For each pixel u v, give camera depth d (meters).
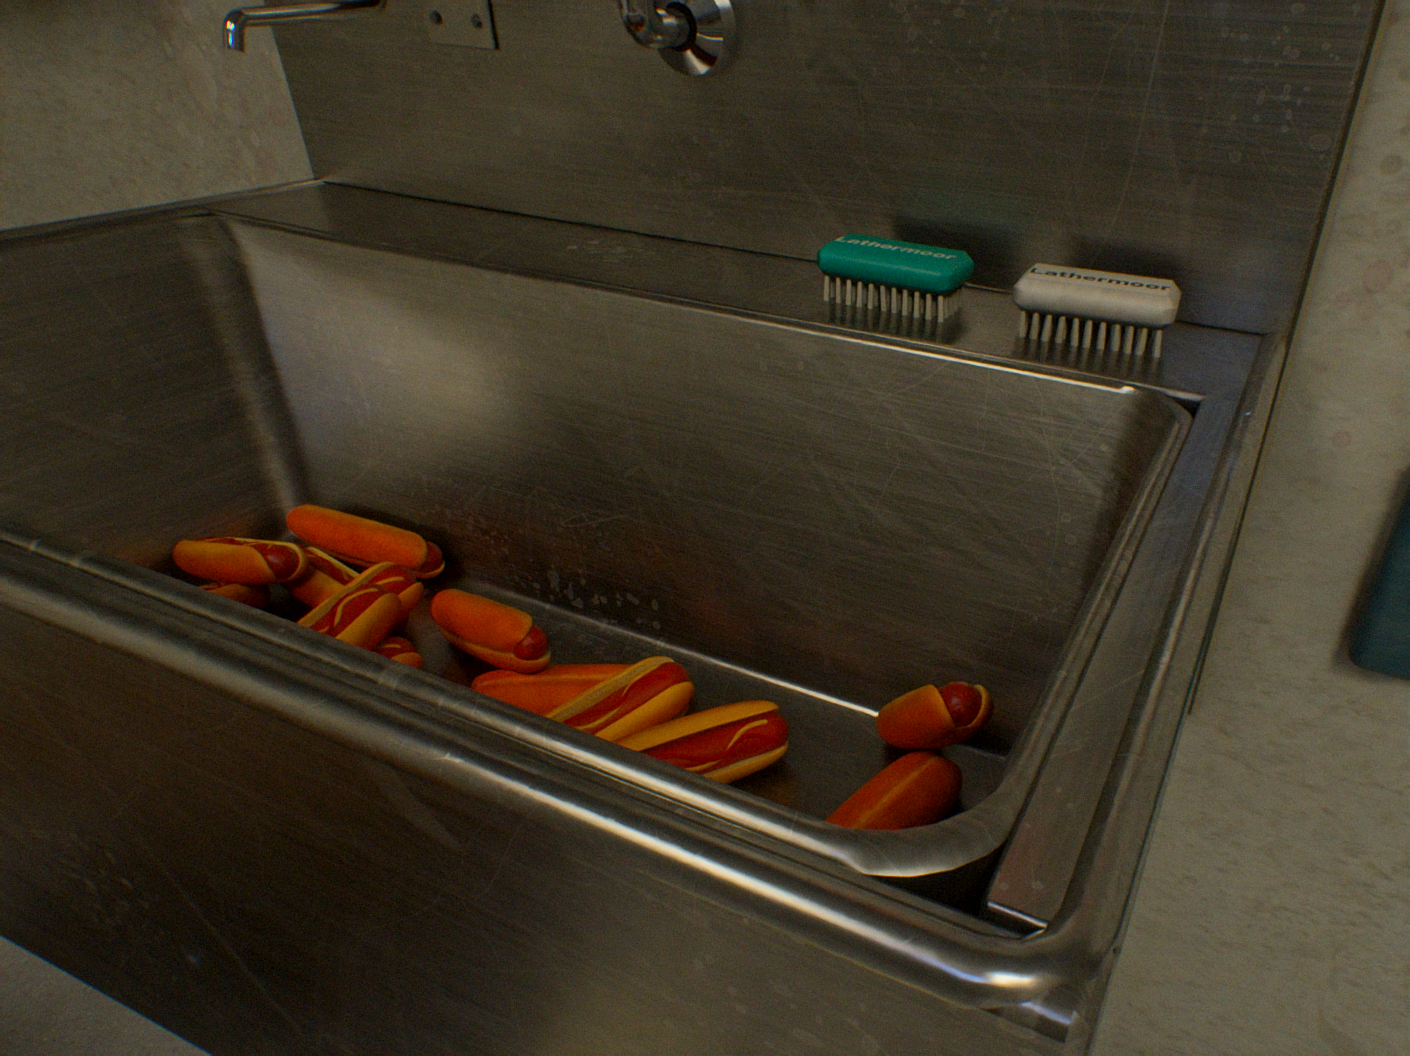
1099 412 0.506
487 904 0.276
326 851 0.304
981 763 0.627
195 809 0.332
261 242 0.707
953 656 0.615
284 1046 0.426
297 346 0.741
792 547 0.629
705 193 0.677
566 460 0.678
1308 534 0.641
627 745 0.565
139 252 0.682
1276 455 0.624
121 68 0.885
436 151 0.756
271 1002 0.403
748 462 0.614
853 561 0.614
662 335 0.598
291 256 0.701
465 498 0.739
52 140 0.974
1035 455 0.531
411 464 0.747
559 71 0.678
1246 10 0.498
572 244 0.687
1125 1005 0.945
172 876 0.376
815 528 0.615
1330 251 0.555
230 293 0.734
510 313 0.640
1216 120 0.527
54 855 0.424
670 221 0.700
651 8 0.564
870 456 0.575
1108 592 0.333
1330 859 0.761
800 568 0.634
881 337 0.545
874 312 0.581
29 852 0.437
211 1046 0.475
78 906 0.449
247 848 0.330
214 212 0.728
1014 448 0.535
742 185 0.663
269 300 0.731
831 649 0.654
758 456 0.608
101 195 0.985
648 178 0.690
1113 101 0.543
